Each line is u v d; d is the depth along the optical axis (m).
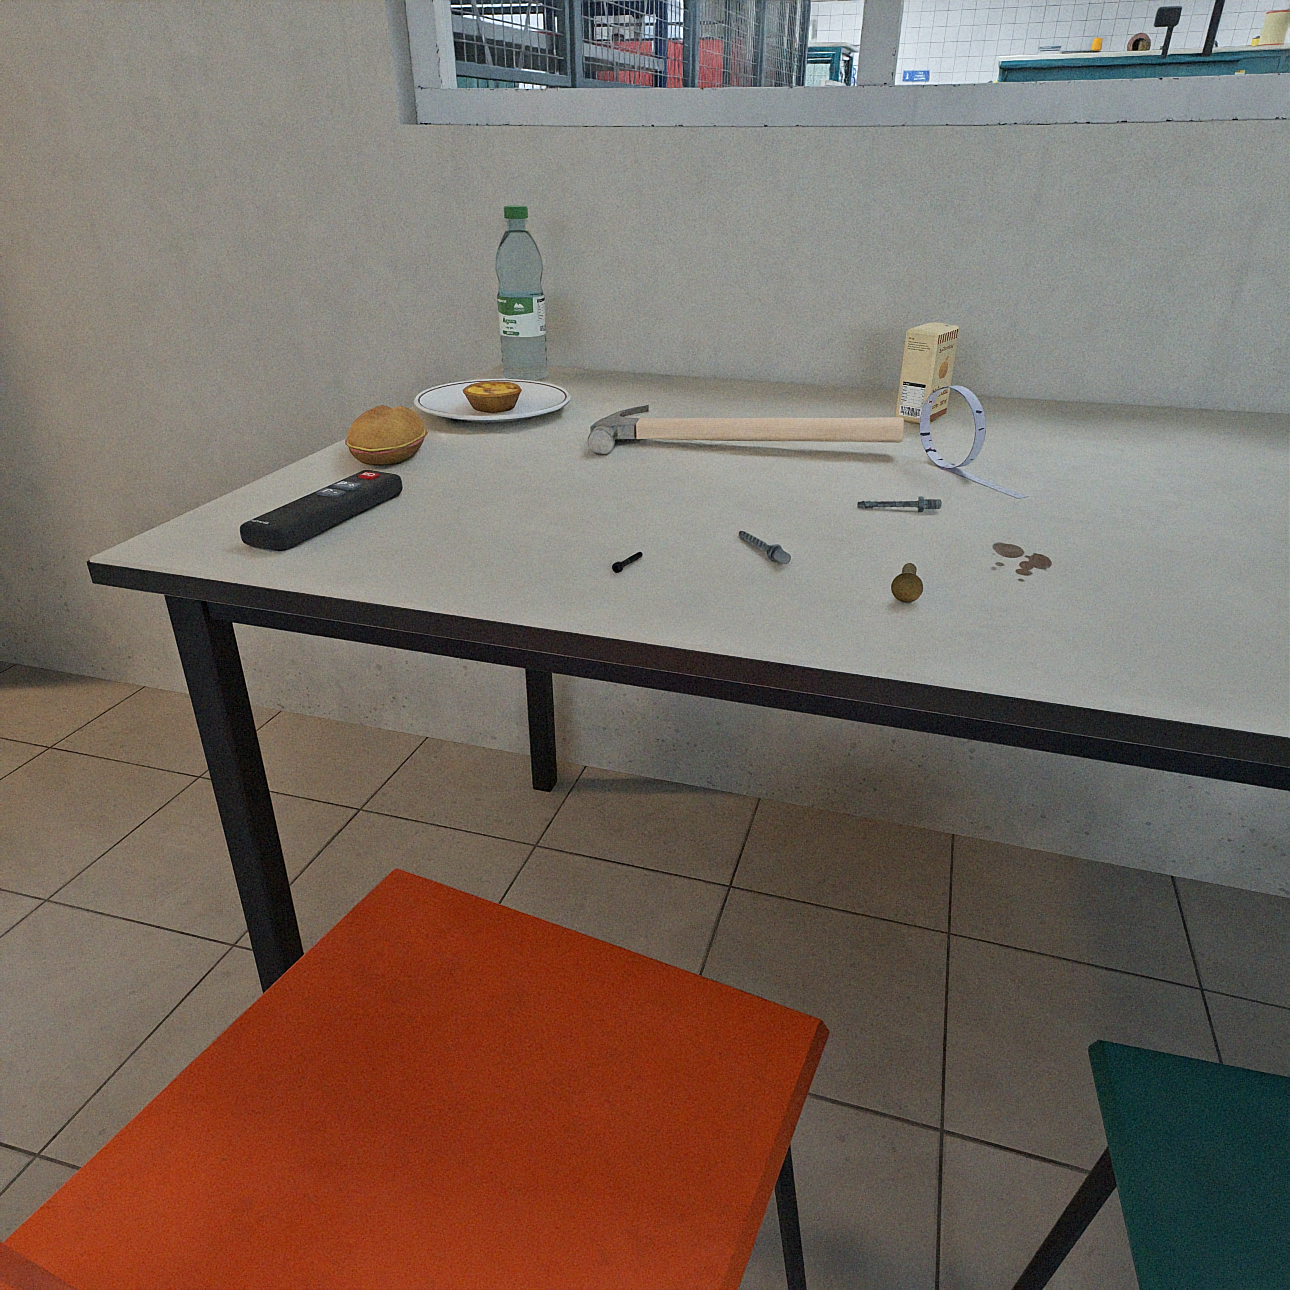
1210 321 1.207
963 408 1.231
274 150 1.461
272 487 0.950
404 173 1.418
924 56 15.601
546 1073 0.689
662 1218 0.600
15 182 1.616
